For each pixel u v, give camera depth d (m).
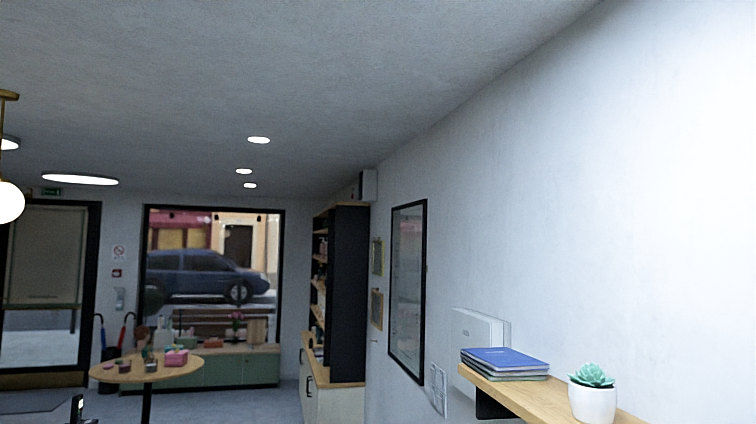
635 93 0.948
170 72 1.581
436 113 1.969
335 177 3.985
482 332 1.410
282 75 1.572
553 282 1.189
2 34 1.338
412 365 2.273
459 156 1.826
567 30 1.180
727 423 0.740
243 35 1.277
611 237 0.995
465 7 1.094
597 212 1.040
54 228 5.433
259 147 2.795
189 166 3.615
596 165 1.050
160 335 5.492
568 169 1.148
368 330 3.353
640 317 0.911
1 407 4.804
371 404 3.160
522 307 1.328
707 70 0.796
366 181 3.232
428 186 2.178
